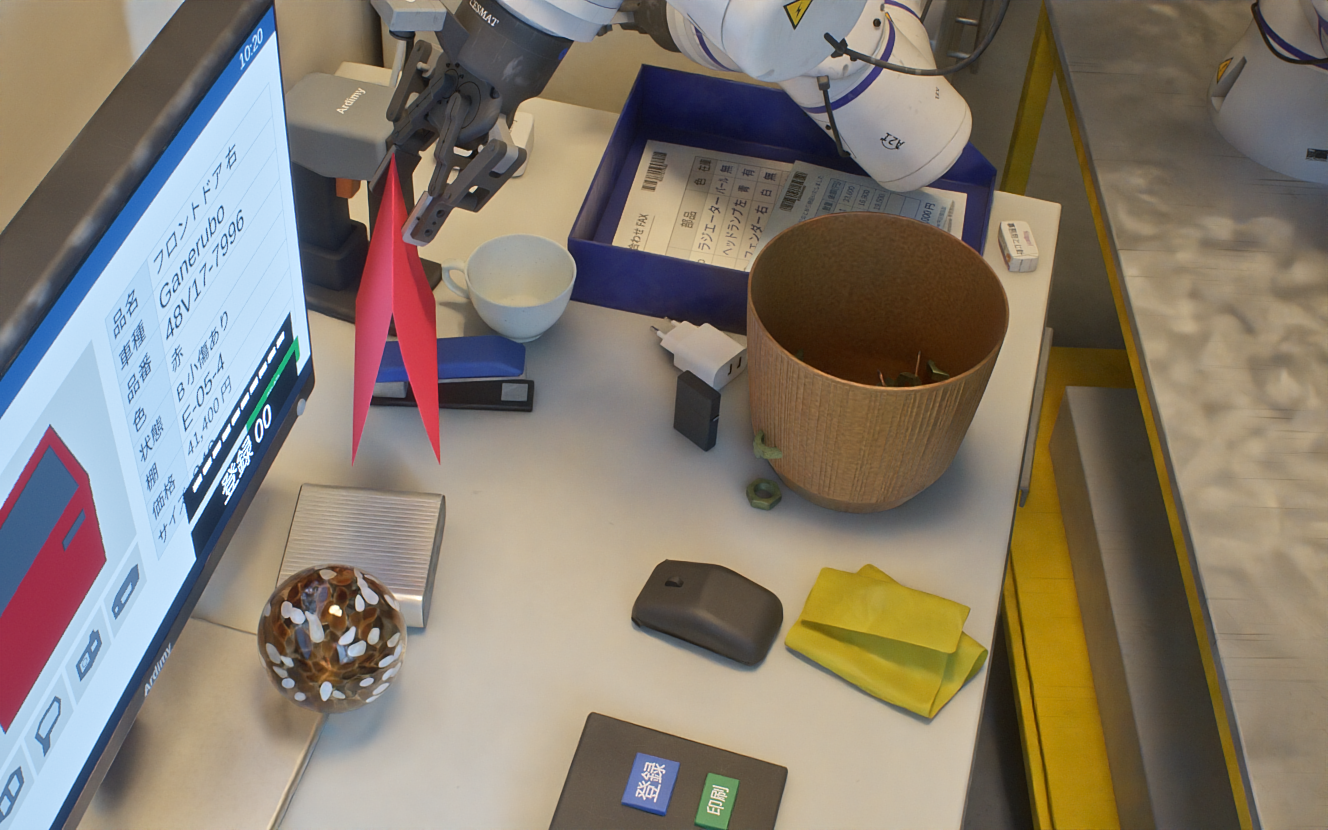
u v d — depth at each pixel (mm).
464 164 1202
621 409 1463
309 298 1517
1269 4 1667
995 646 2223
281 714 1231
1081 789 1826
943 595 1349
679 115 1702
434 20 1130
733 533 1380
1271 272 1609
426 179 1649
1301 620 1336
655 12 1531
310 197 1475
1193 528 1394
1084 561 1975
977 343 1386
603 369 1493
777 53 1057
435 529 1325
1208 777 1723
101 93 1338
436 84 1204
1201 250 1625
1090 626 1940
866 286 1435
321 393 1458
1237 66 1733
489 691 1269
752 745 1249
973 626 1330
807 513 1397
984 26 2317
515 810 1204
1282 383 1511
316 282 1526
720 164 1679
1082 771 1842
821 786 1229
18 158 1239
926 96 1467
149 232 971
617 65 1820
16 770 946
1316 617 1339
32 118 1246
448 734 1242
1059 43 1849
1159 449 1481
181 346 1047
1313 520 1406
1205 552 1378
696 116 1698
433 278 1542
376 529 1321
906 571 1363
